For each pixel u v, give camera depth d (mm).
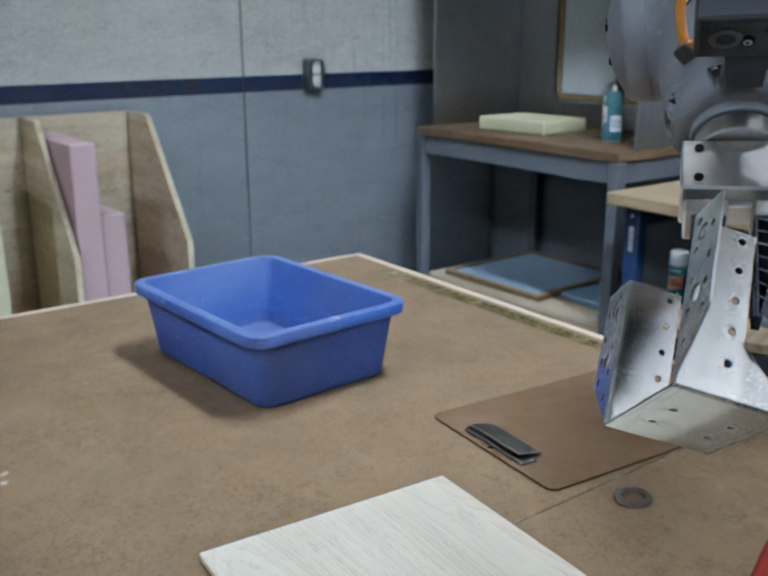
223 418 1125
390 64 3695
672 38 630
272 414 1136
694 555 827
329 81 3538
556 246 3931
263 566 799
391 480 968
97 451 1037
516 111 3755
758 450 1032
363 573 789
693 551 833
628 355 605
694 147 582
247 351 1129
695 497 930
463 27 3484
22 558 825
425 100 3847
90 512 905
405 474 981
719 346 503
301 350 1151
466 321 1495
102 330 1456
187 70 3177
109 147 3043
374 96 3683
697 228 523
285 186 3526
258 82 3354
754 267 535
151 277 1359
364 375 1246
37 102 2896
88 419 1122
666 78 626
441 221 4058
